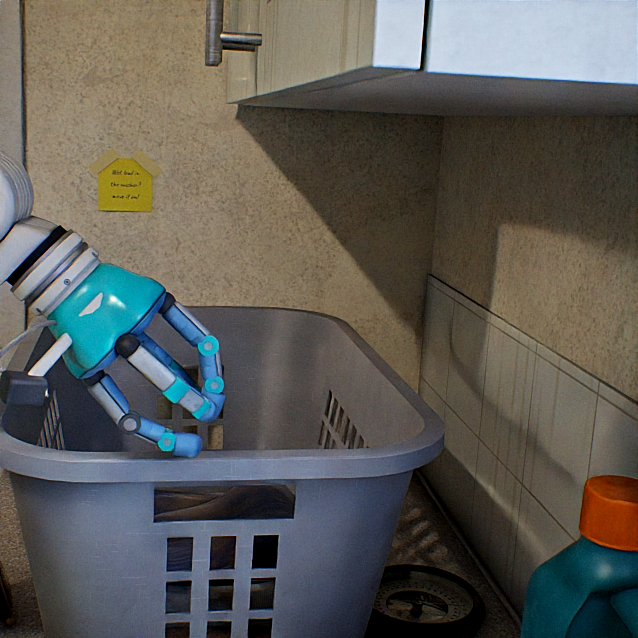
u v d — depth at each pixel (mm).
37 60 1277
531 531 990
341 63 390
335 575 768
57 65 1282
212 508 1081
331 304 1410
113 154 1315
